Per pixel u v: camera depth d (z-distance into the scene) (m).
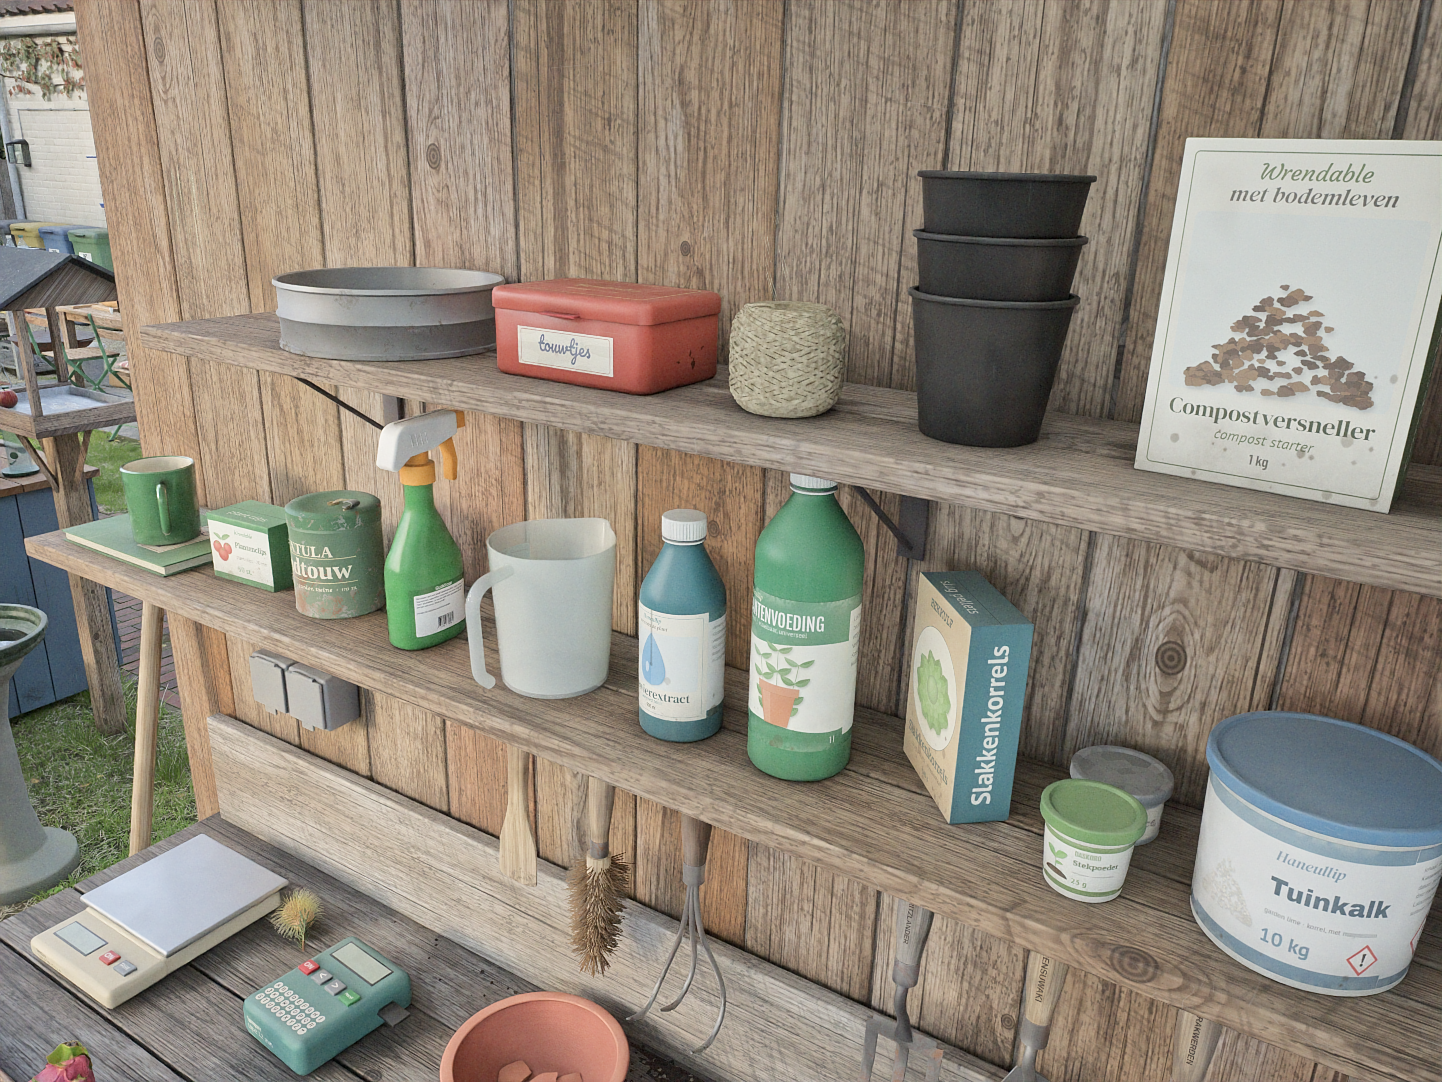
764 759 0.865
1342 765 0.677
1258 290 0.603
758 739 0.866
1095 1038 0.956
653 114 0.948
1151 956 0.683
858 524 0.946
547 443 1.118
